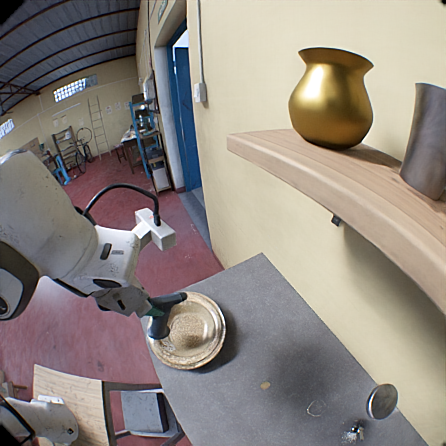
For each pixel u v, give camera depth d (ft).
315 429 0.708
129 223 6.963
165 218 7.148
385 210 0.262
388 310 0.833
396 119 0.508
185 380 1.171
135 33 7.644
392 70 0.380
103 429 0.531
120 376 2.633
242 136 0.640
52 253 0.348
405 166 0.363
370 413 0.490
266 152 0.507
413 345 0.604
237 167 2.166
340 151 0.537
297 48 0.745
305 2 0.436
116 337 3.405
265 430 0.785
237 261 3.539
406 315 0.690
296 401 0.973
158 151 7.659
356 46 0.448
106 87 12.624
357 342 1.149
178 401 1.002
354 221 0.320
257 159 0.561
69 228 0.405
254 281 2.014
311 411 0.866
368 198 0.293
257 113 1.427
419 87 0.198
